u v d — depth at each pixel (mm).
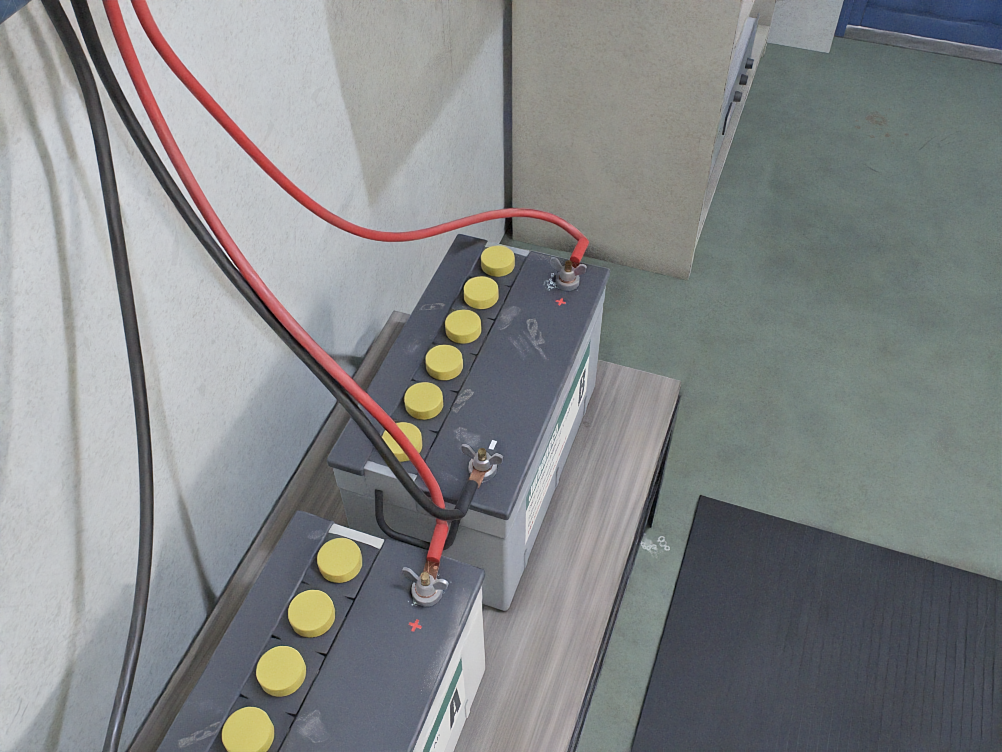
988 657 1274
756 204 1881
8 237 643
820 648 1287
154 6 723
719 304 1707
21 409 698
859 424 1531
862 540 1395
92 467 796
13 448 700
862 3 2227
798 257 1782
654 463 1124
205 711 739
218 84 826
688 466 1483
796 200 1887
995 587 1341
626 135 1562
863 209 1867
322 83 1001
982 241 1804
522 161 1676
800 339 1650
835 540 1392
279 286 1026
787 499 1442
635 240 1719
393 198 1265
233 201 897
